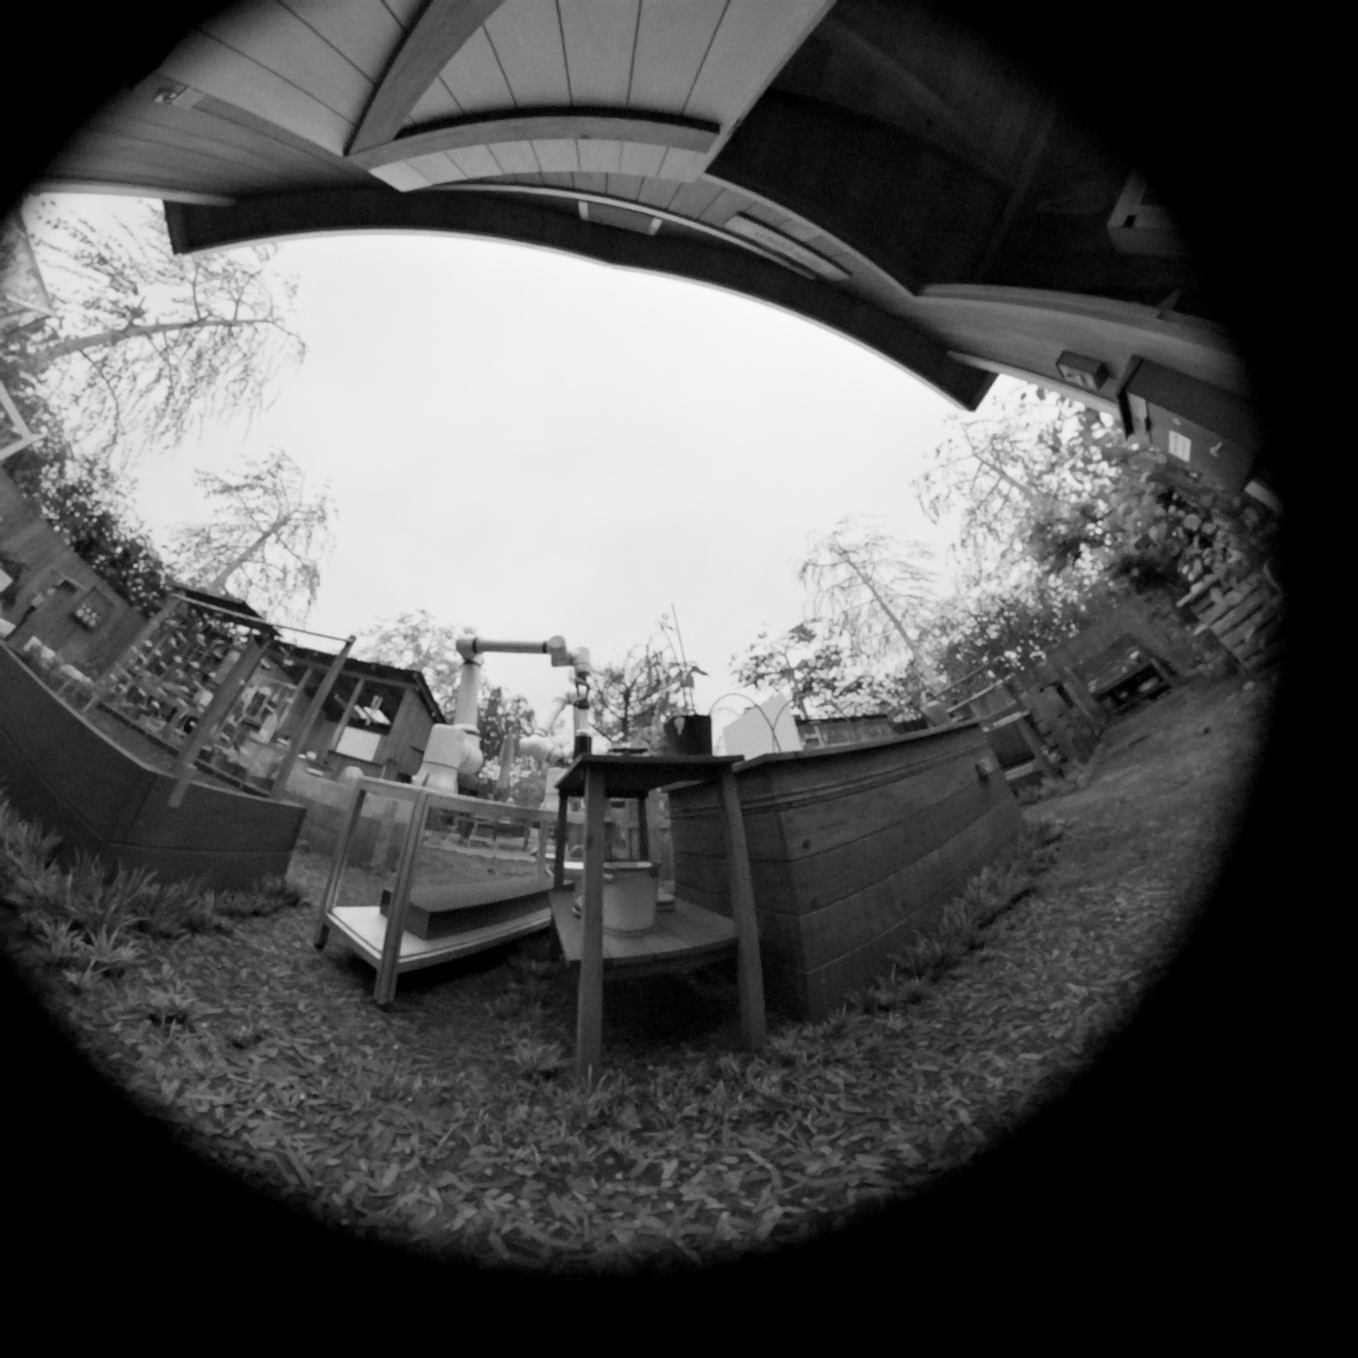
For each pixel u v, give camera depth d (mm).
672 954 432
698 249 1039
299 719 5459
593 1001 337
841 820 664
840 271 705
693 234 917
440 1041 274
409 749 6627
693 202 649
